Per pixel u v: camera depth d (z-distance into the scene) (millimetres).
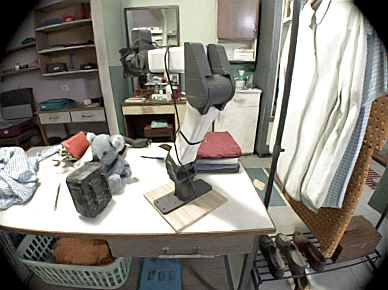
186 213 549
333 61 520
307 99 690
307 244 1023
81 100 2565
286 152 838
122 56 620
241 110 2269
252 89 2229
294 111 766
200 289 885
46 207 579
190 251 573
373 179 1859
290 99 777
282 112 686
